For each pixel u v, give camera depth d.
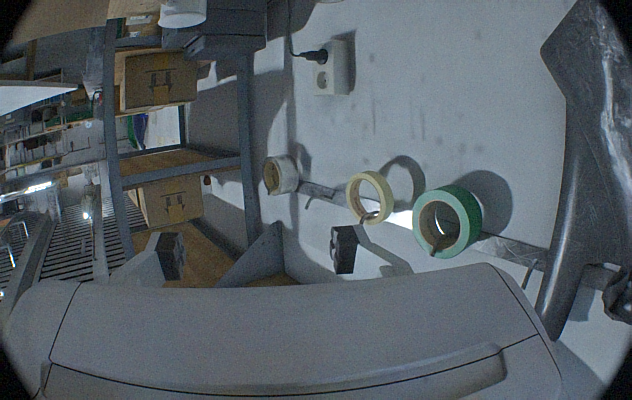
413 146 0.555
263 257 0.973
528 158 0.387
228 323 0.087
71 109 5.286
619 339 0.257
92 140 5.818
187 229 1.578
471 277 0.107
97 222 3.399
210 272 1.148
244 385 0.070
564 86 0.273
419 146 0.545
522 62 0.355
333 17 0.633
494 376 0.072
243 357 0.077
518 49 0.353
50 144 5.102
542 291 0.349
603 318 0.291
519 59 0.357
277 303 0.095
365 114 0.630
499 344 0.080
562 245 0.322
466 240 0.432
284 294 0.099
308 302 0.097
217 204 1.407
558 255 0.328
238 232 1.268
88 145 5.776
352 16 0.590
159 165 1.116
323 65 0.633
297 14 0.725
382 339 0.085
